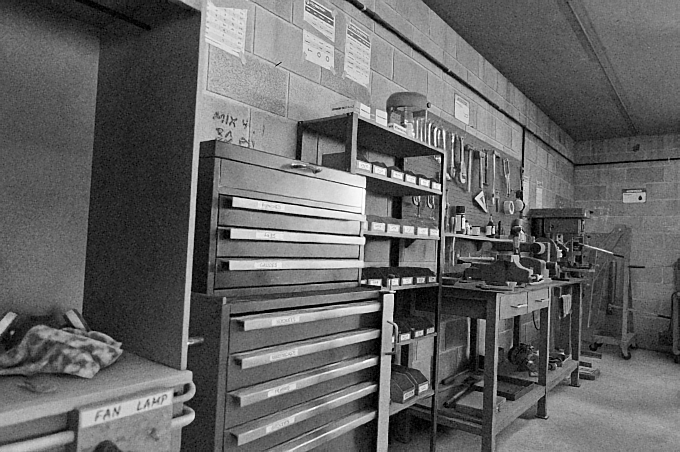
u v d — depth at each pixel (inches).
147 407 30.19
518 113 171.71
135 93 40.69
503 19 120.08
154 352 36.49
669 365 190.32
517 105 170.73
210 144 46.46
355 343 59.42
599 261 217.23
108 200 42.63
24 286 40.83
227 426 43.60
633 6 110.97
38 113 41.50
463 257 131.89
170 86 37.27
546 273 127.66
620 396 144.86
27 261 40.99
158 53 38.70
